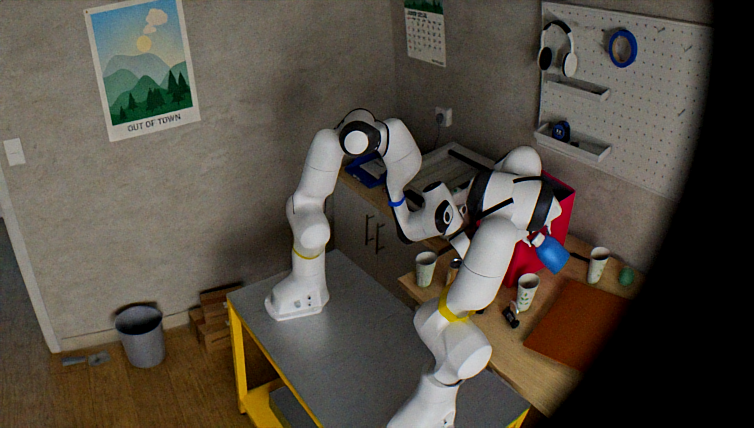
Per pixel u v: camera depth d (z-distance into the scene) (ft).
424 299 4.415
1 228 12.866
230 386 6.392
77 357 7.639
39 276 7.725
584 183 4.120
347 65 8.146
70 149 7.603
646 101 3.171
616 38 3.482
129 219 7.840
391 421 2.819
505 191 2.708
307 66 8.033
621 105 3.536
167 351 7.520
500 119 5.730
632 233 3.220
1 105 7.402
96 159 7.673
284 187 8.186
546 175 4.392
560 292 3.453
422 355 3.589
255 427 5.430
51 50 7.435
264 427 4.988
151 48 7.629
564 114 4.443
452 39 6.654
